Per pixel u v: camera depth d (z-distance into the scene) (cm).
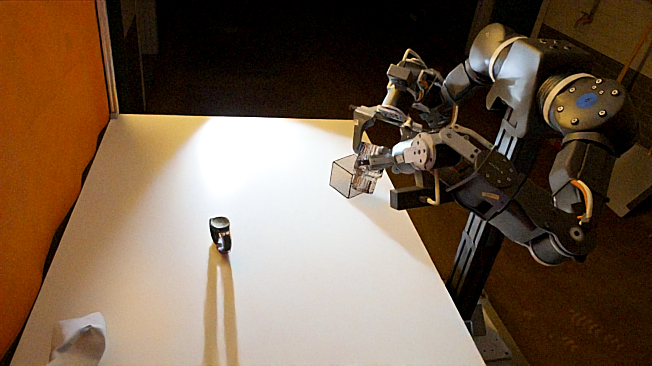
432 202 72.6
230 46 436.7
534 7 476.0
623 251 245.3
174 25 468.8
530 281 218.0
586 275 226.0
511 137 93.9
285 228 113.2
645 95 294.9
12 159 79.7
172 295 92.4
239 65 399.8
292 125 158.0
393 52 478.1
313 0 622.9
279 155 140.9
